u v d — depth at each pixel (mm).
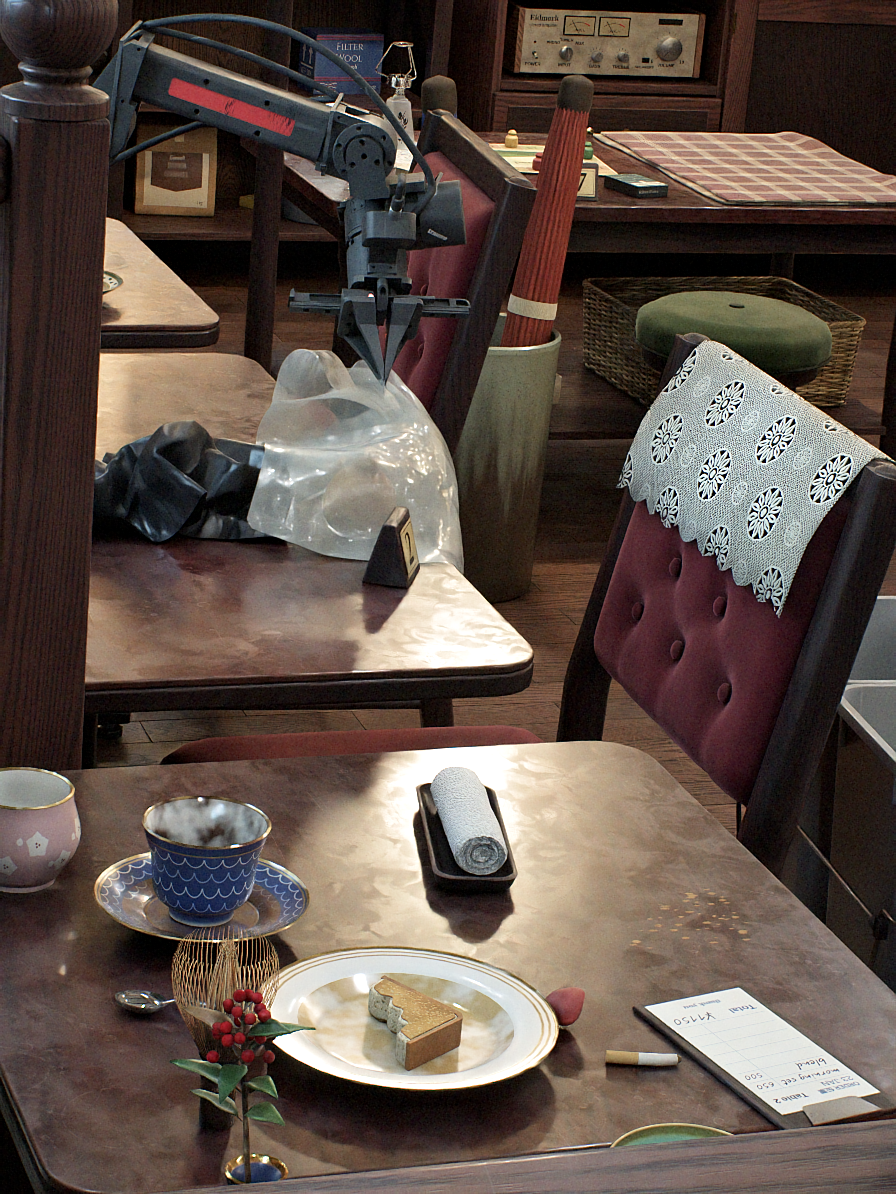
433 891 2063
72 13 2073
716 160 5171
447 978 1901
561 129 4472
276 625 2546
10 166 2113
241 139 5118
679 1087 1824
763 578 2647
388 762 2277
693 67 6431
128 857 2074
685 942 2019
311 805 2187
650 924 2042
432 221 2821
